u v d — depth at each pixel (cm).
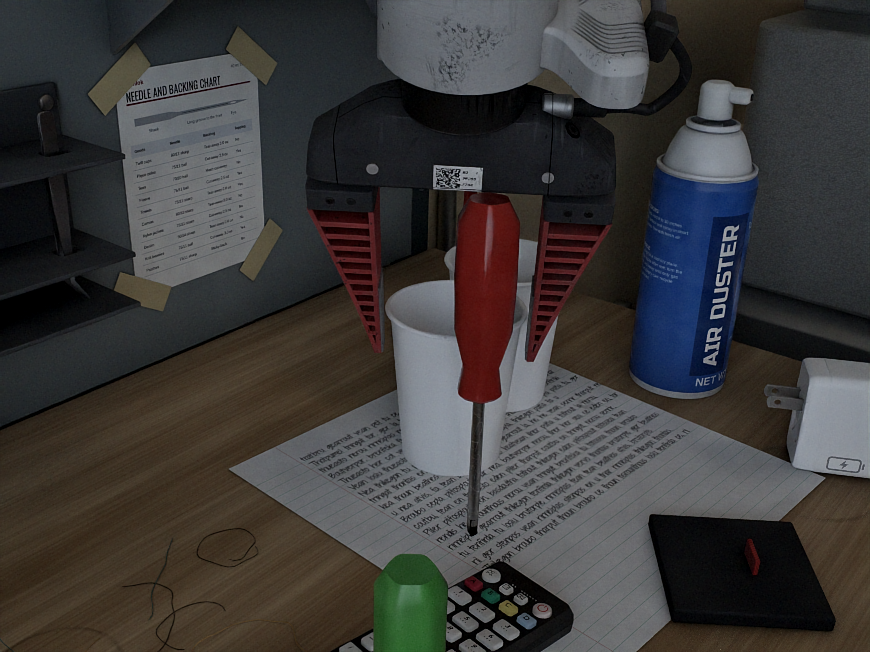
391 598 25.2
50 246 59.0
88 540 52.5
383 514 55.1
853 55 80.9
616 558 52.2
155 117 64.5
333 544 52.7
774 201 88.8
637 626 47.7
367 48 78.3
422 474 58.7
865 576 51.6
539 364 64.5
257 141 72.0
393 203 86.3
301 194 77.2
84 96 60.2
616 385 69.3
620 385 69.4
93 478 57.5
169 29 63.6
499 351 47.9
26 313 58.0
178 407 65.0
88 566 50.6
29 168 53.2
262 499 56.2
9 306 58.8
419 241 90.9
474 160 46.0
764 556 51.4
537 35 40.6
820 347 91.2
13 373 61.8
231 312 74.9
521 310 57.4
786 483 58.9
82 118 60.5
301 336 74.8
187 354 71.7
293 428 63.0
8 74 56.1
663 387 67.8
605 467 59.9
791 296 90.8
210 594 49.0
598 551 52.7
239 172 71.5
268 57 70.5
